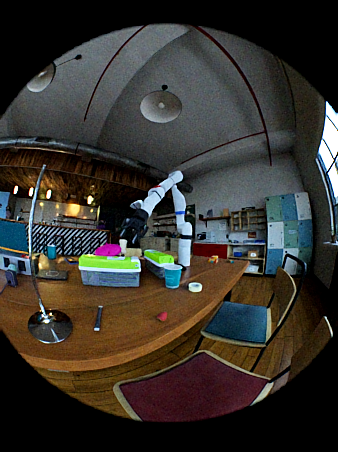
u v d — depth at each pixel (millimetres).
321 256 702
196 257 1177
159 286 459
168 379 131
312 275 893
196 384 98
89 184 3166
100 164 2876
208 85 850
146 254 719
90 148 1842
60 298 202
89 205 5872
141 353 129
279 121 958
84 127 1537
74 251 3456
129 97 1122
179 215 901
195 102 1269
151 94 724
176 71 651
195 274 627
